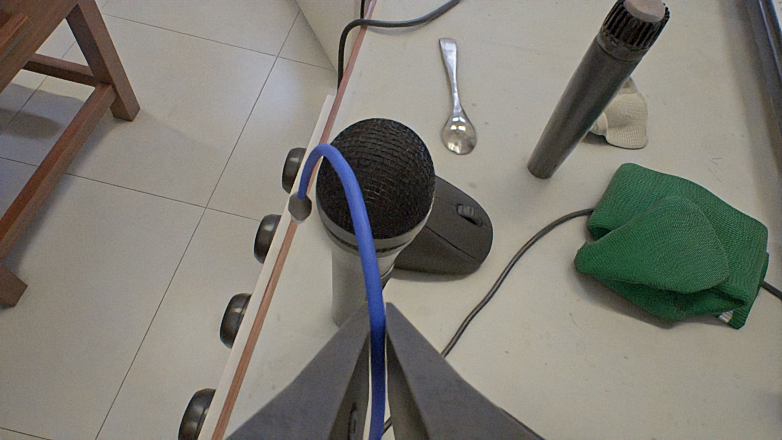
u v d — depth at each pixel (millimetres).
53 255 1236
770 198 434
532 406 320
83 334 1152
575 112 345
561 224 394
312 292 341
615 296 368
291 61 1663
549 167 399
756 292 375
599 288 369
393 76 452
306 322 330
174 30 1669
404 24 476
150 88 1534
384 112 429
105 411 1079
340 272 253
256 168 1436
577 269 363
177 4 1732
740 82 508
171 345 1164
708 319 367
